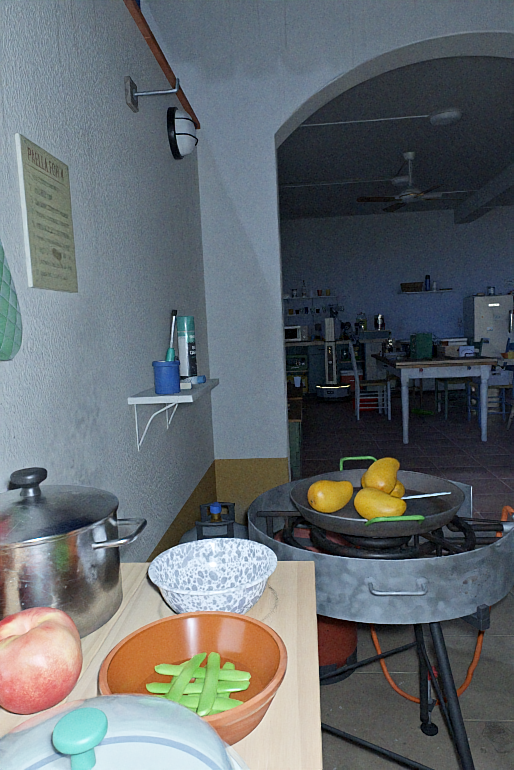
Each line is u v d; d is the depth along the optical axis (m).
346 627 1.838
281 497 1.447
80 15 1.355
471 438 5.414
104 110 1.498
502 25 2.659
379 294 9.322
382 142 5.510
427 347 5.788
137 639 0.539
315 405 8.095
